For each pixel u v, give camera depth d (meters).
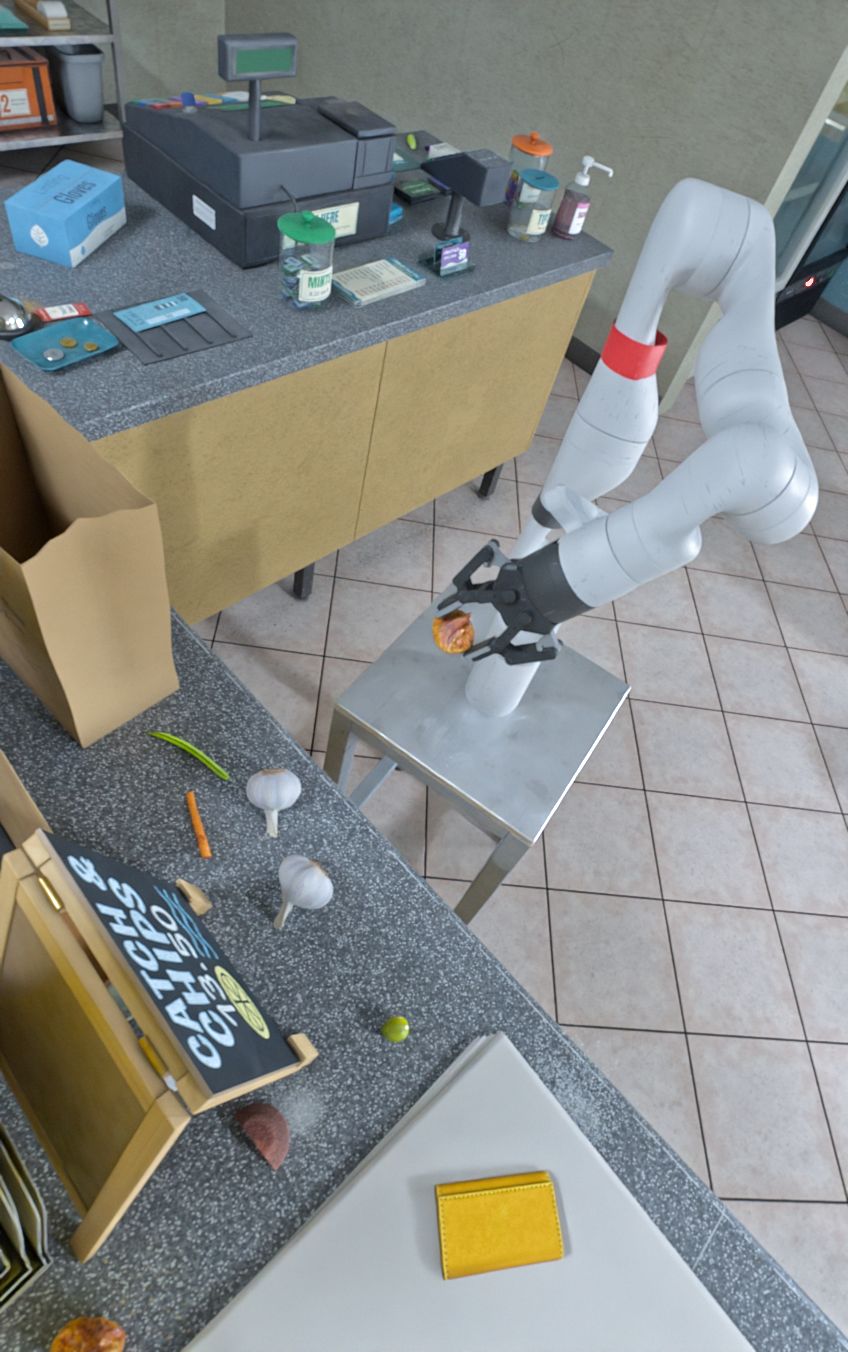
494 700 1.169
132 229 1.505
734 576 2.634
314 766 0.887
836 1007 1.771
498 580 0.733
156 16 3.501
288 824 0.836
